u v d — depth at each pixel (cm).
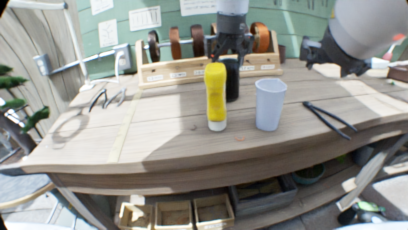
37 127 96.1
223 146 38.9
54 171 36.0
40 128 97.0
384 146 62.9
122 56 78.1
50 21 64.9
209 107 38.9
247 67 69.2
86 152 38.7
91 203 55.1
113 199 118.6
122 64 80.1
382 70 84.3
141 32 78.4
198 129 44.5
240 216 82.0
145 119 49.8
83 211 51.3
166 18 76.8
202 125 45.8
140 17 74.2
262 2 76.7
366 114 43.5
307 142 40.1
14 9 60.0
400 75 65.1
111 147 40.3
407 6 8.3
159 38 81.4
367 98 52.3
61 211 100.3
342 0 12.1
